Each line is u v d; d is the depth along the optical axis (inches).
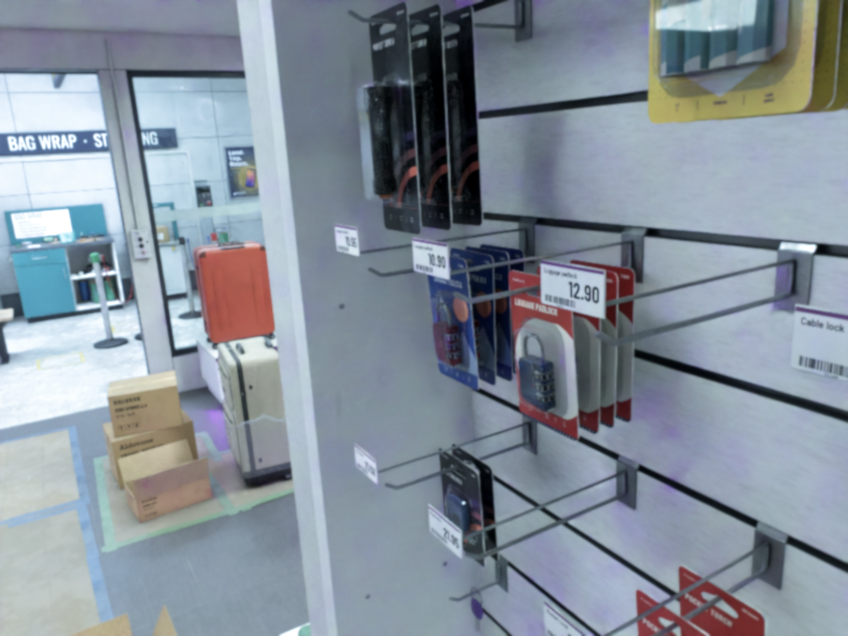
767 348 19.79
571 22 24.18
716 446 22.00
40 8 149.79
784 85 12.07
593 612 29.18
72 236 319.88
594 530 28.14
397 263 30.93
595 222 24.97
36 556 124.70
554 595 31.51
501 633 36.49
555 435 29.28
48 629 104.81
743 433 21.02
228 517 134.71
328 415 30.58
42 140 319.43
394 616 34.94
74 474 157.11
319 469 30.92
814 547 20.12
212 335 192.12
